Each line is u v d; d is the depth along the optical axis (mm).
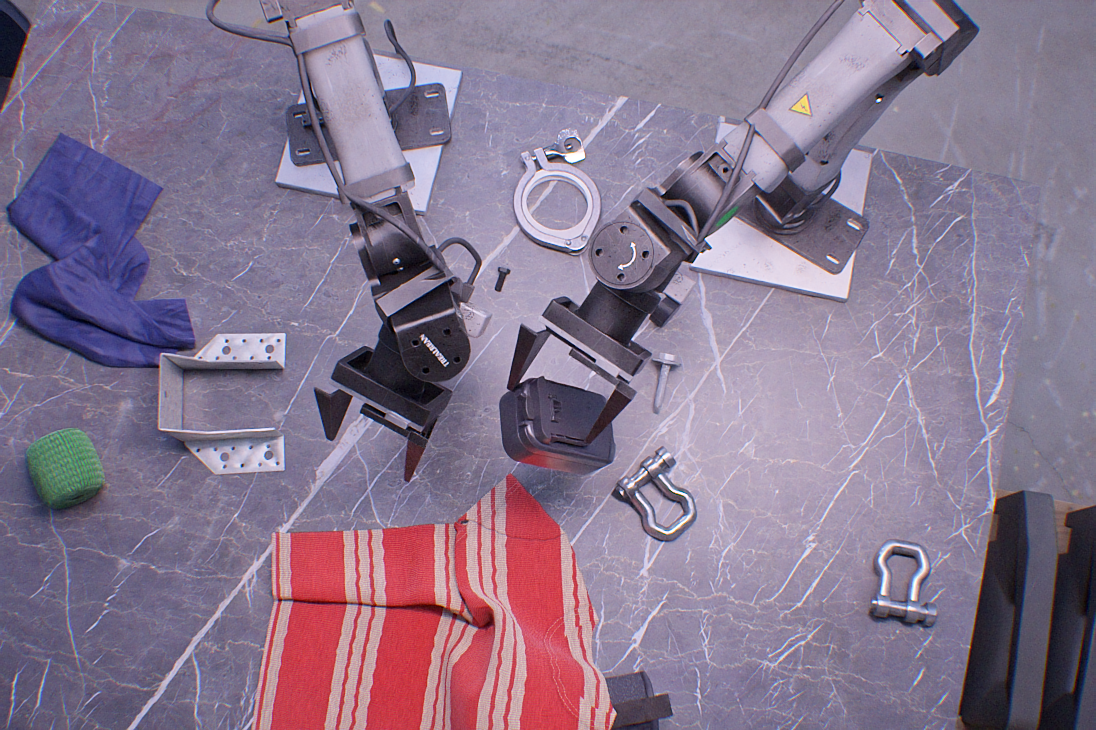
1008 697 1874
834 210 1476
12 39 2324
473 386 1469
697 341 1473
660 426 1454
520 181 1499
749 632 1404
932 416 1448
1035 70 2454
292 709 1396
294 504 1446
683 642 1404
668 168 1517
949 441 1442
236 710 1400
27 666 1415
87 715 1402
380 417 1218
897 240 1492
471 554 1415
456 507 1441
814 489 1435
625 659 1402
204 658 1413
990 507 1425
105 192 1527
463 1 2512
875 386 1457
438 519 1439
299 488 1449
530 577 1419
